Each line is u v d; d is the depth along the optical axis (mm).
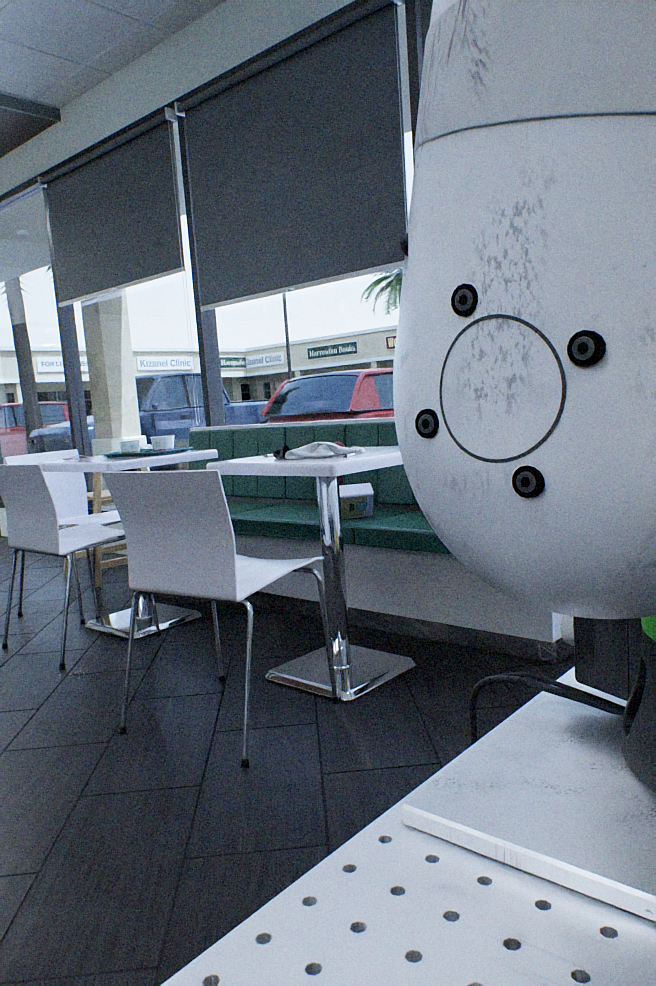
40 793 1878
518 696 2263
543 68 140
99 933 1351
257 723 2203
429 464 178
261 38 3578
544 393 151
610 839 301
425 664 2590
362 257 3338
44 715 2379
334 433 3497
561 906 280
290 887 302
